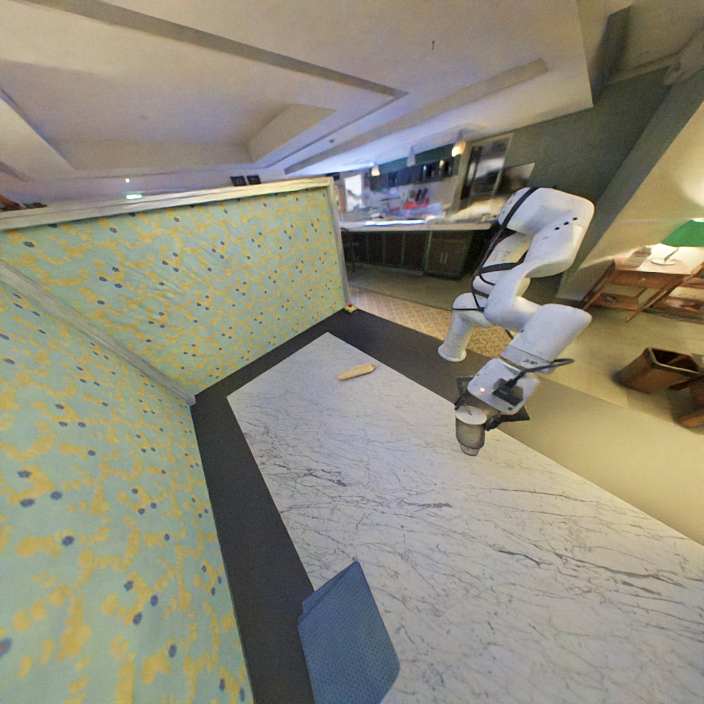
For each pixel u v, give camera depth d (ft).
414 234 10.936
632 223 5.963
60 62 2.987
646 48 7.700
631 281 5.858
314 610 1.205
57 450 1.019
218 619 1.148
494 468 1.675
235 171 12.427
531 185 13.922
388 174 18.200
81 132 6.723
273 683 1.061
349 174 22.046
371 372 2.772
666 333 5.818
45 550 0.761
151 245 1.943
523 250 1.791
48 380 1.231
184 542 1.291
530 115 10.046
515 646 1.042
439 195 17.223
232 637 1.149
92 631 0.728
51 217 1.463
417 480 1.687
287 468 1.919
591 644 1.017
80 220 1.602
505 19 3.672
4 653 0.567
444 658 1.045
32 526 0.773
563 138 11.963
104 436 1.306
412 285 11.244
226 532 1.600
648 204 5.634
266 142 9.507
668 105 7.789
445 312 8.484
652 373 4.219
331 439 2.085
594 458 1.632
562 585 1.169
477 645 1.060
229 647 1.098
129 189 15.269
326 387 2.673
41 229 1.500
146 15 2.750
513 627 1.086
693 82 6.128
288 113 7.744
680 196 5.253
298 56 3.765
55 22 2.449
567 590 1.153
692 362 4.011
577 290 7.674
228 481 1.907
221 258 2.406
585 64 5.350
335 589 1.257
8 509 0.750
